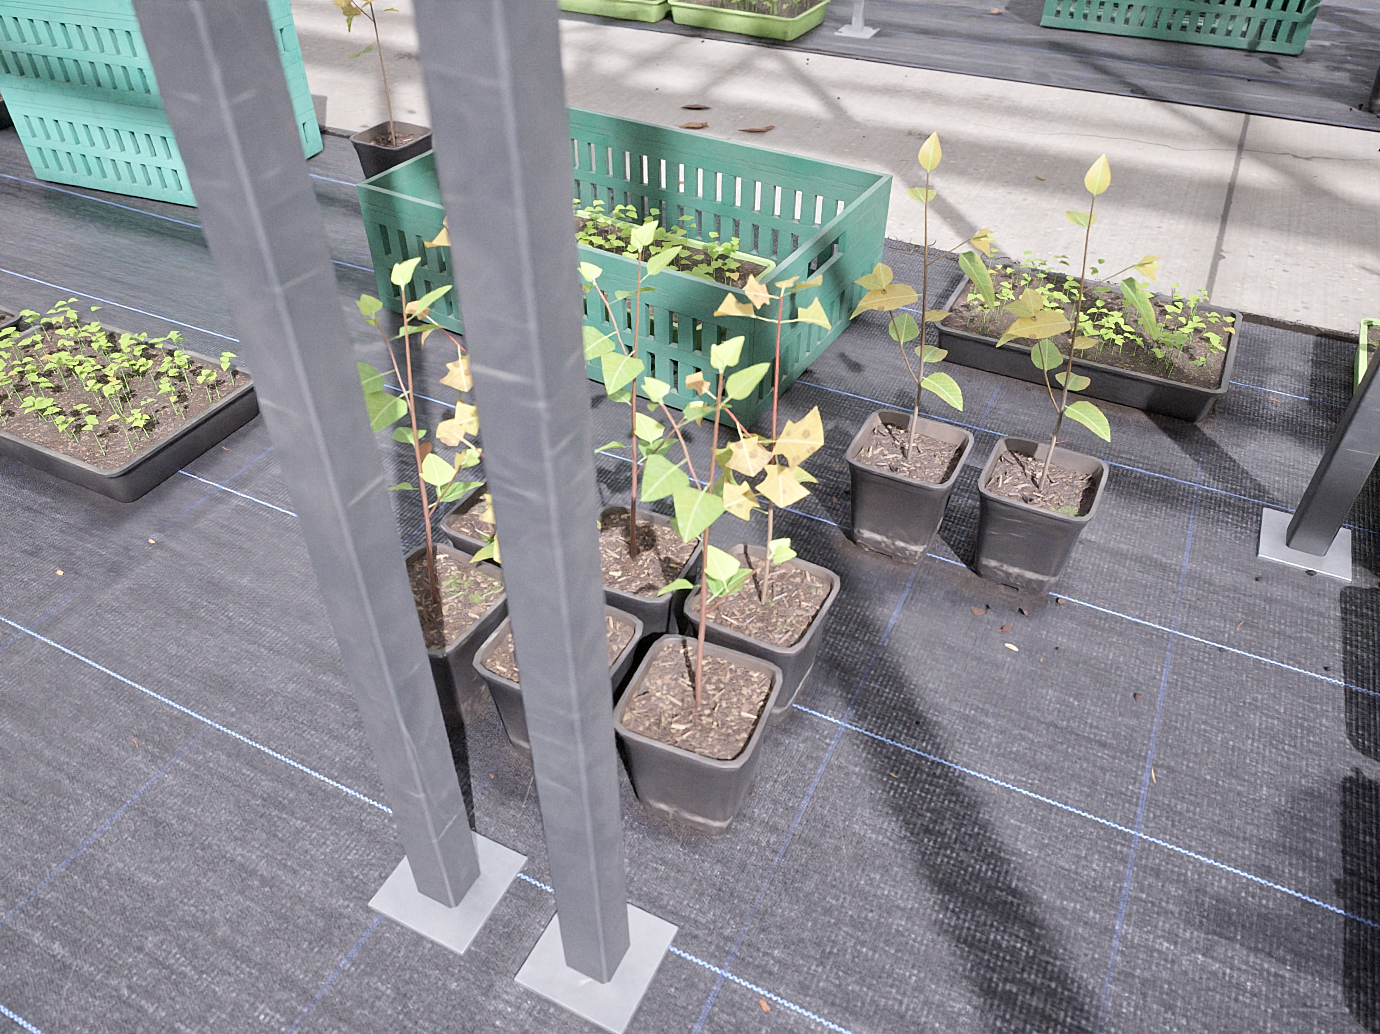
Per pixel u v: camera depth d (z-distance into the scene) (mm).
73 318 1298
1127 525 1117
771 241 1535
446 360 1381
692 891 787
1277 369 1358
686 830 829
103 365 1282
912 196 866
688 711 783
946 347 1357
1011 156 1937
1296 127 2051
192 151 411
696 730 766
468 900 778
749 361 1178
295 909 777
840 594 1036
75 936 761
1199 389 1224
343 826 832
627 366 783
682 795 792
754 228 1694
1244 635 992
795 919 769
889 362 1374
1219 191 1809
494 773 871
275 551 1087
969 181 1846
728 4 2590
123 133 1707
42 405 1167
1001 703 927
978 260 878
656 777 788
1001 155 1941
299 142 427
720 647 821
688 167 1535
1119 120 2084
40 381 1200
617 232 1484
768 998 724
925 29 2586
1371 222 1709
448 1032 708
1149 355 1293
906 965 742
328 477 507
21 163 1920
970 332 1338
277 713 921
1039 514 956
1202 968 740
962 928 764
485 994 728
